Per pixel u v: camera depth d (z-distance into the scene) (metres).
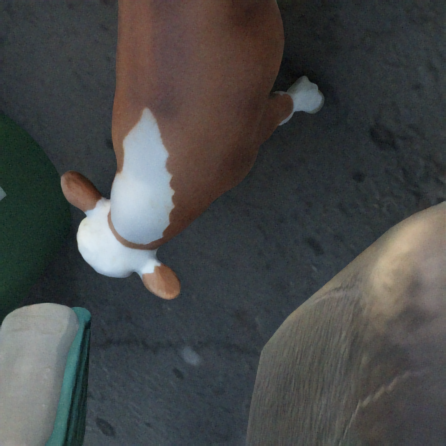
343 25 0.342
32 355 0.175
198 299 0.445
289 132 0.376
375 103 0.352
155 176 0.308
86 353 0.182
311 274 0.406
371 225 0.379
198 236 0.426
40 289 0.496
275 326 0.430
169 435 0.505
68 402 0.168
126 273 0.333
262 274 0.419
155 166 0.306
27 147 0.440
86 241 0.328
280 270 0.413
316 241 0.396
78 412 0.178
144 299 0.463
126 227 0.318
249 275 0.423
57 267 0.481
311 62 0.356
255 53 0.292
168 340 0.469
